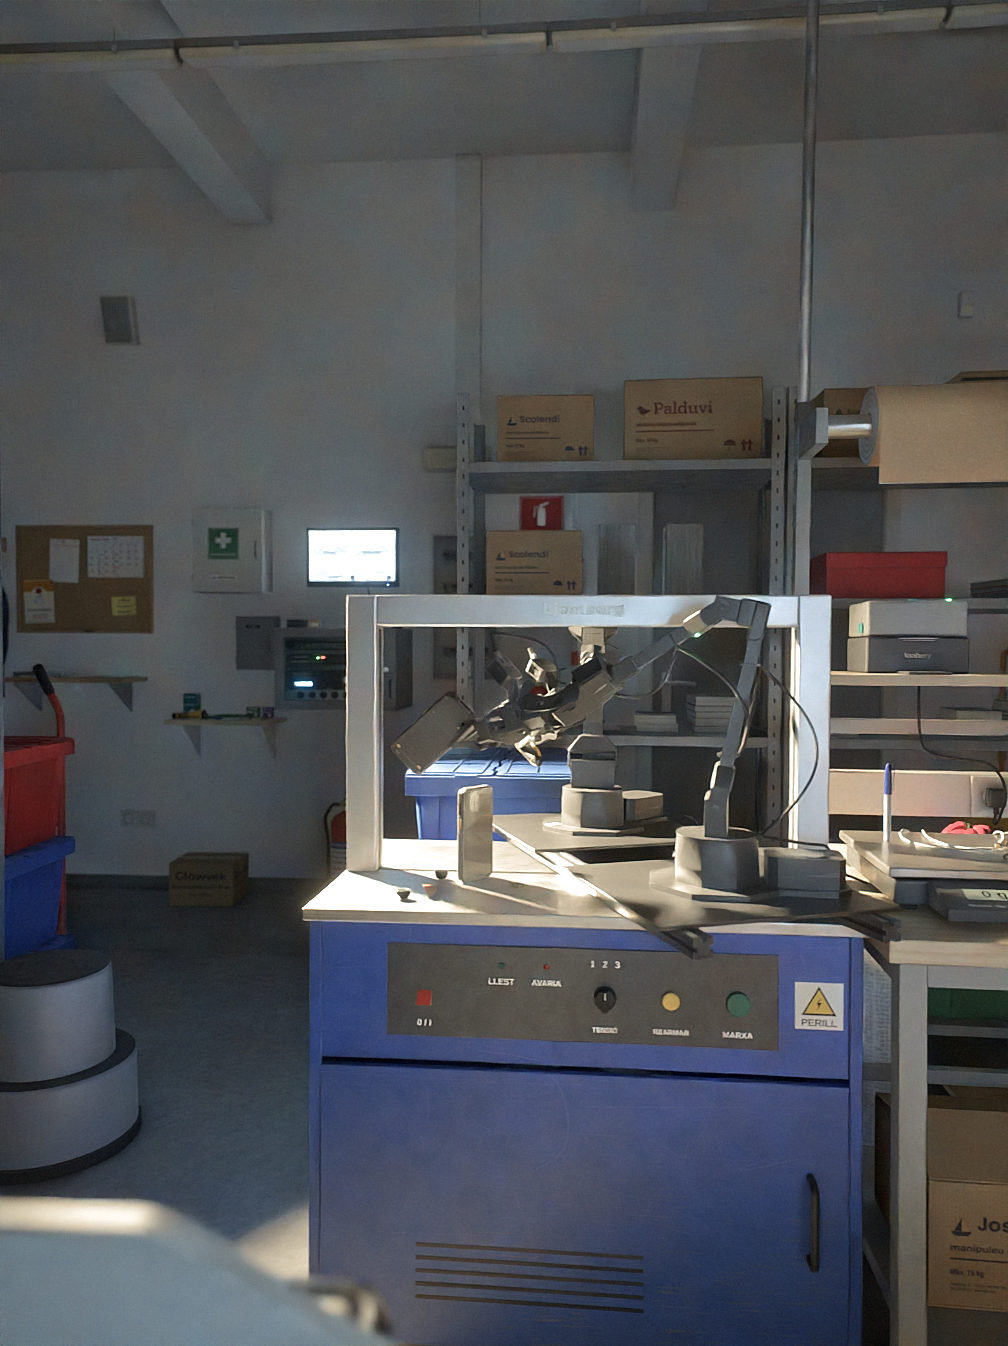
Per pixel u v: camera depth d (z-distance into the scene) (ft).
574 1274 5.030
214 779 16.079
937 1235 5.174
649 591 15.314
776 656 9.371
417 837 15.808
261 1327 1.197
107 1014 8.002
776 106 13.987
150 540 15.992
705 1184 4.957
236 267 15.797
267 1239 6.712
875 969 7.929
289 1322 1.194
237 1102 8.687
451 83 13.433
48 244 16.059
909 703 15.068
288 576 15.871
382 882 5.639
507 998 5.059
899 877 5.062
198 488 15.960
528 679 15.293
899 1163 4.699
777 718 9.387
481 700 11.013
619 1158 4.992
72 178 15.991
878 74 13.244
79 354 16.068
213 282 15.837
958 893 4.917
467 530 9.598
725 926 4.898
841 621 15.125
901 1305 4.714
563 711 5.214
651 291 15.231
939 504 14.945
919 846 5.605
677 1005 4.963
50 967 7.979
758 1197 4.936
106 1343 1.215
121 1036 8.421
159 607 16.076
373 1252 5.120
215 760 16.068
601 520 15.400
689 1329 4.986
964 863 5.174
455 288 15.351
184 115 12.562
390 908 5.082
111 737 16.212
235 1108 8.576
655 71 11.540
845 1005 4.922
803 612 5.620
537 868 6.010
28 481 16.208
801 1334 4.937
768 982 4.939
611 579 10.152
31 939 9.655
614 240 15.258
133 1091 8.092
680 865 5.039
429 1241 5.092
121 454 16.056
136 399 16.007
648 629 15.333
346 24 12.210
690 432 9.623
